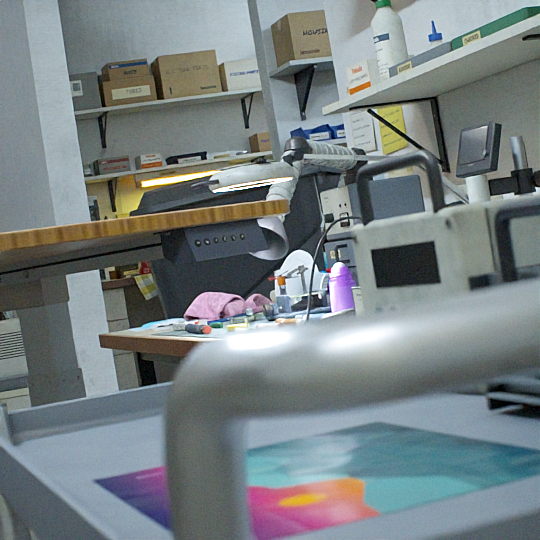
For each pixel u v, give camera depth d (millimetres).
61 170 4376
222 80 7239
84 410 967
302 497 564
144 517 577
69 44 7124
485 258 794
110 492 656
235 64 7189
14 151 5051
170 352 2590
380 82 2696
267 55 5598
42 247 1439
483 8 2721
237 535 347
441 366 300
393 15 2808
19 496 699
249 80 7210
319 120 5657
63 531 546
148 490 645
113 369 4401
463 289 793
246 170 2329
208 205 4370
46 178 4402
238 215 1643
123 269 6960
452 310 305
